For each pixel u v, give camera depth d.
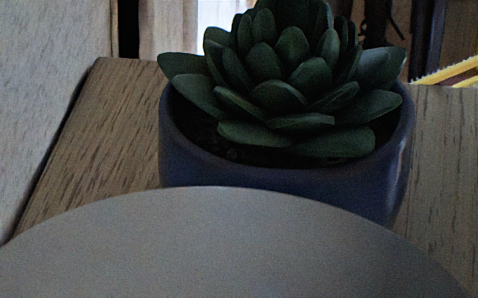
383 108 0.398
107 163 0.517
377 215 0.411
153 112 0.545
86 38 0.575
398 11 2.587
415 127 0.525
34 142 0.511
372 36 2.409
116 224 0.239
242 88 0.408
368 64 0.414
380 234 0.233
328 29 0.398
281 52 0.398
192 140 0.437
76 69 0.564
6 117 0.470
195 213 0.241
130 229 0.238
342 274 0.224
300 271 0.226
